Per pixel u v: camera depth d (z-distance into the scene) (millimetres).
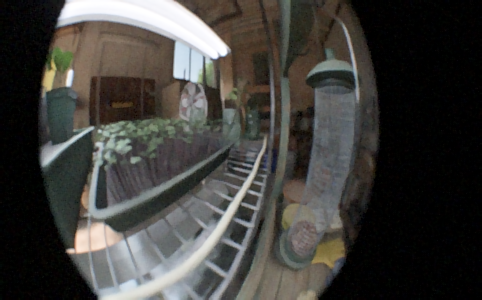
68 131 52
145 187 104
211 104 3859
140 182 111
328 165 1435
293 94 2578
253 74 3529
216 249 406
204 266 291
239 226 503
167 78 2293
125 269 69
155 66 1990
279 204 1314
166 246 174
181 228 229
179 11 180
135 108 1661
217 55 403
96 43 758
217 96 4174
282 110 349
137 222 64
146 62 1794
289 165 1850
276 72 2878
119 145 58
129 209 52
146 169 144
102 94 1083
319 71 62
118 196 75
